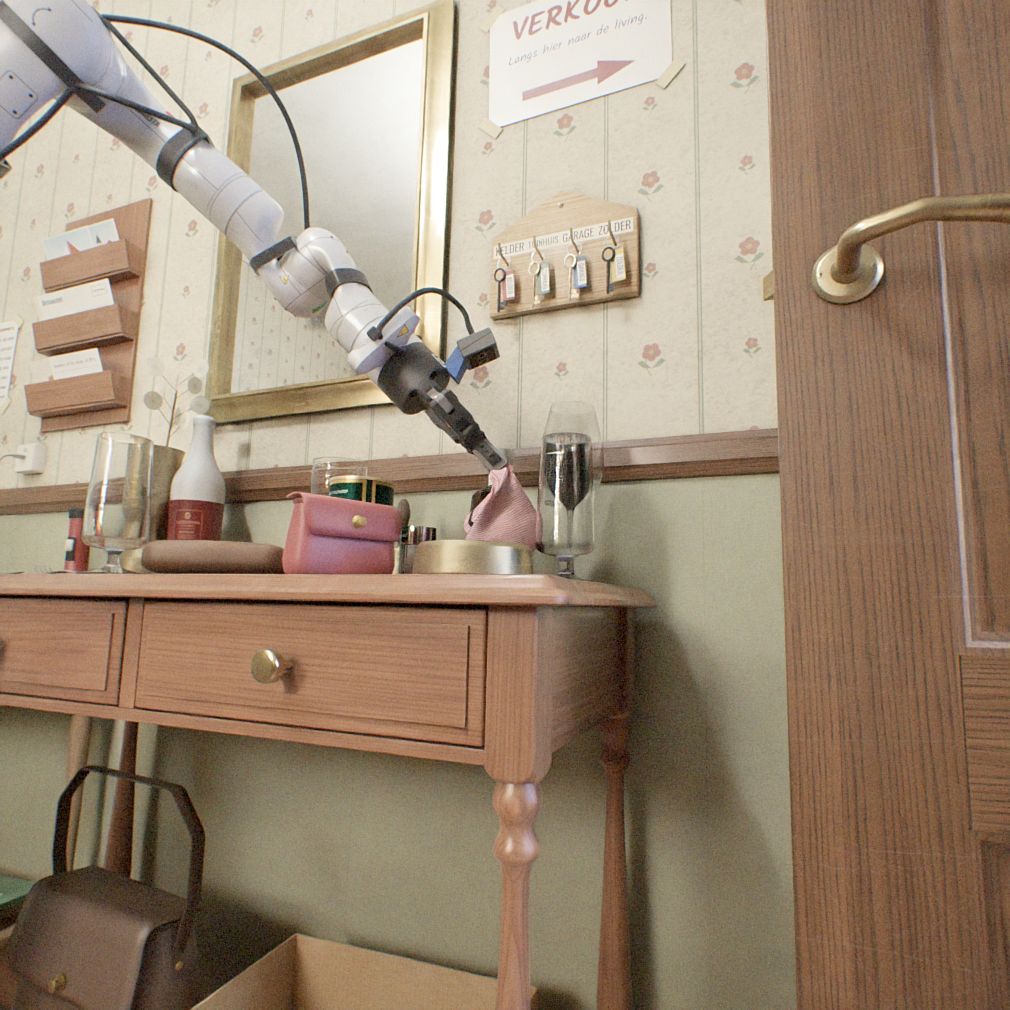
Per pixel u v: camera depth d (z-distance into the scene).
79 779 0.926
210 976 1.031
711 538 0.824
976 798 0.436
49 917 0.839
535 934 0.843
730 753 0.782
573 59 0.993
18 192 1.537
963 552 0.461
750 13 0.896
